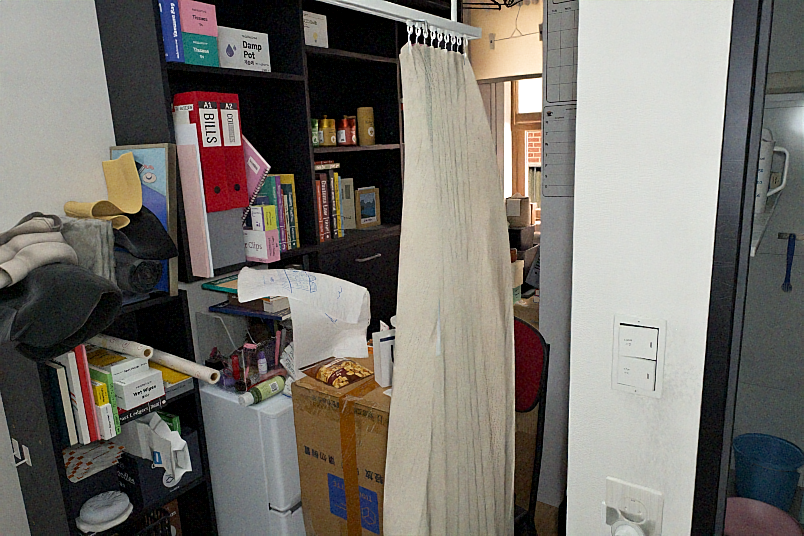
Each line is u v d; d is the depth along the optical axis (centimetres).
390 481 96.9
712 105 70.5
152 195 154.8
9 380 142.7
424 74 89.2
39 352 125.8
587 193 81.6
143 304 150.3
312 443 152.3
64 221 149.1
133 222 159.3
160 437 148.3
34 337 123.3
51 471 138.7
